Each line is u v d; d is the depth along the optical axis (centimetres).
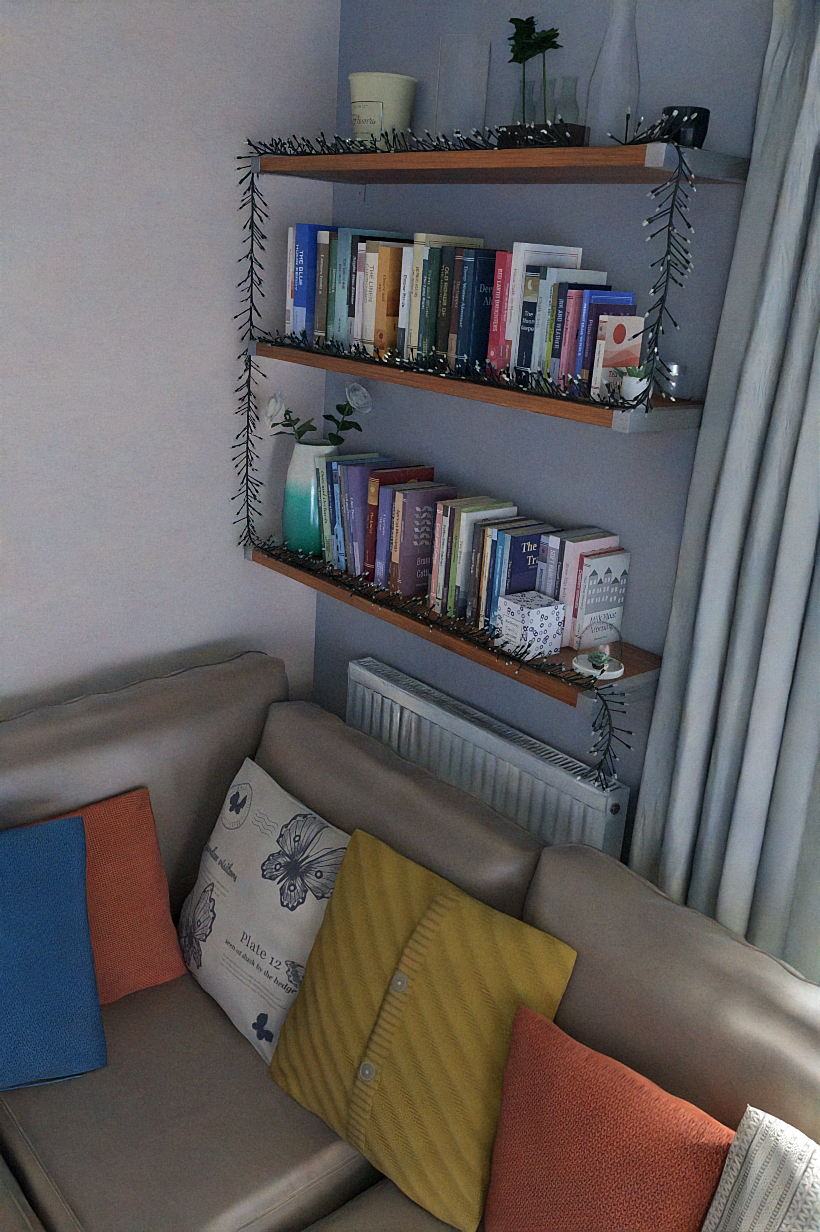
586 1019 158.1
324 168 205.4
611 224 190.8
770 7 162.6
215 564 256.2
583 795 204.9
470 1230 159.8
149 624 249.0
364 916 177.2
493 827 187.1
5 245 204.6
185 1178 168.9
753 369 157.9
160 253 225.1
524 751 215.9
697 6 171.6
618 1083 142.1
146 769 215.9
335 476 231.9
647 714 202.3
